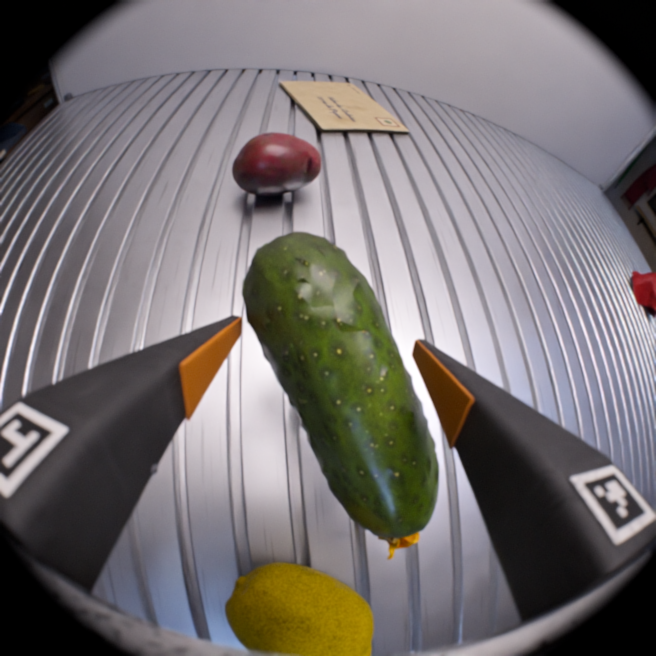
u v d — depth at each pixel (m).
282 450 0.186
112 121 0.312
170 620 0.108
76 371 0.169
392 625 0.136
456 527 0.185
